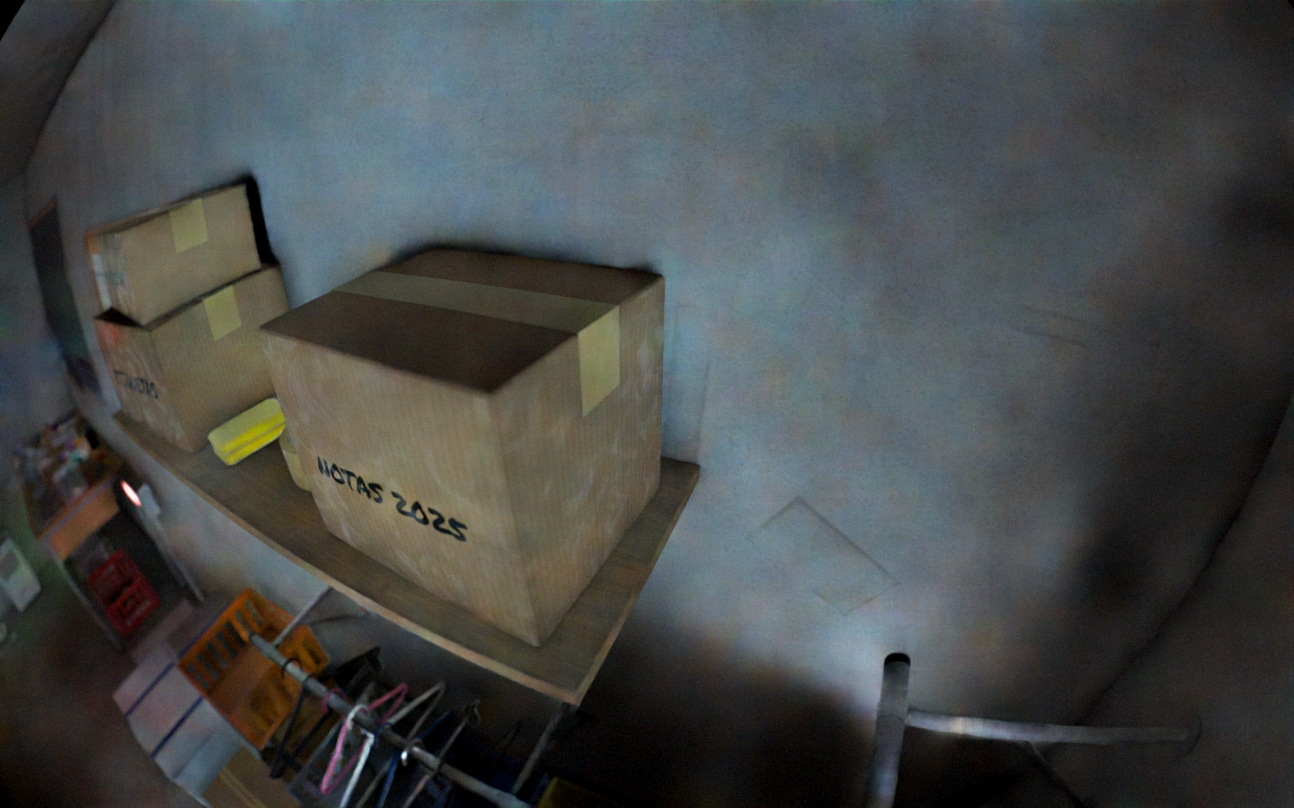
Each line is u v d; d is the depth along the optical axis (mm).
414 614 369
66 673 1420
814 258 405
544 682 331
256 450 532
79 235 1010
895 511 488
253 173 570
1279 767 117
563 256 481
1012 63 273
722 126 378
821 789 811
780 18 320
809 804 859
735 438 512
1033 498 426
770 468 514
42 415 1956
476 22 388
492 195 473
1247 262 242
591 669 344
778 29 325
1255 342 264
